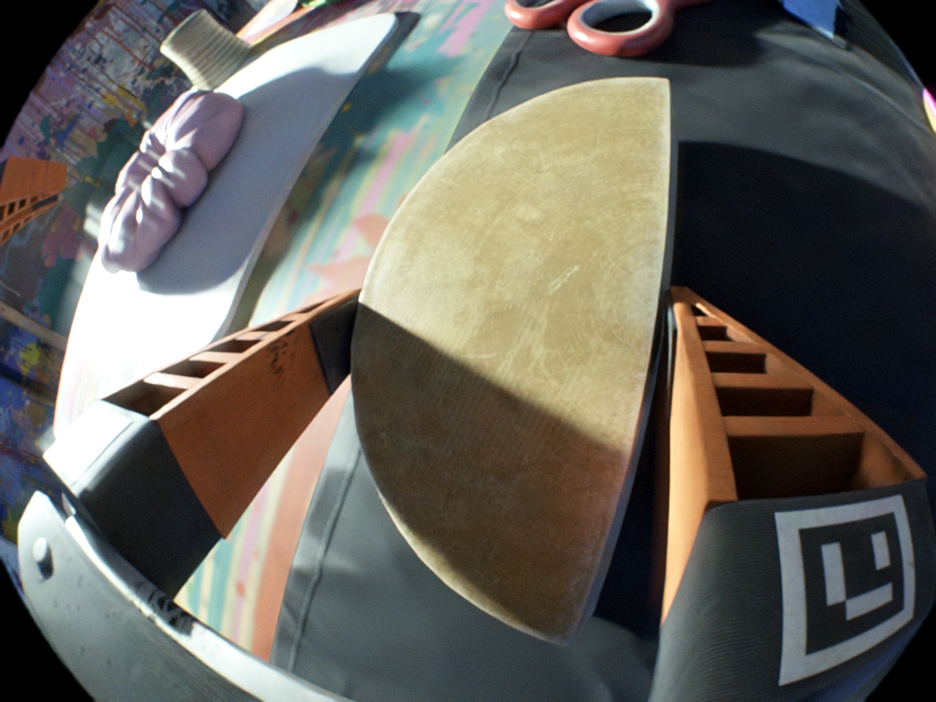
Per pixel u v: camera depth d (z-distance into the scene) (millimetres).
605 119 102
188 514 63
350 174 167
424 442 94
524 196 103
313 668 116
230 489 74
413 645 109
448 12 188
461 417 92
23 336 412
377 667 110
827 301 97
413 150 160
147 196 176
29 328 407
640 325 84
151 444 57
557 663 96
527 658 99
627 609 96
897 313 86
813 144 108
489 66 161
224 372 75
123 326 211
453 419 93
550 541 79
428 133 160
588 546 76
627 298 87
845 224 99
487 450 88
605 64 143
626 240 90
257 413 83
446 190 112
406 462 94
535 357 90
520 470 85
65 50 194
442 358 97
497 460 87
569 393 86
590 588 74
